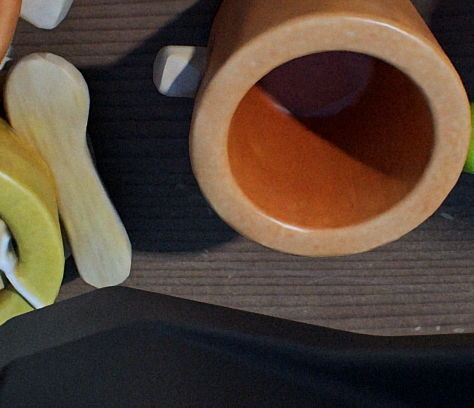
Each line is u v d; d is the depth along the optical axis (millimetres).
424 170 272
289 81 293
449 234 333
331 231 279
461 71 306
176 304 107
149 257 332
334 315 346
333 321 347
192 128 263
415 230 331
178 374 97
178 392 95
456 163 270
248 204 274
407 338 83
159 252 331
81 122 287
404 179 277
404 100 278
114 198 321
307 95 295
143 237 328
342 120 296
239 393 92
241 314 100
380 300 344
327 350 88
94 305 114
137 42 297
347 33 251
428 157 270
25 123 287
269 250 333
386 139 285
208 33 297
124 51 298
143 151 314
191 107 308
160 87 269
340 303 344
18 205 276
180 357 99
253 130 285
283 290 340
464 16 298
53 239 281
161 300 109
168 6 292
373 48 253
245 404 90
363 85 294
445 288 343
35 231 280
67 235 306
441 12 297
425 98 261
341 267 337
